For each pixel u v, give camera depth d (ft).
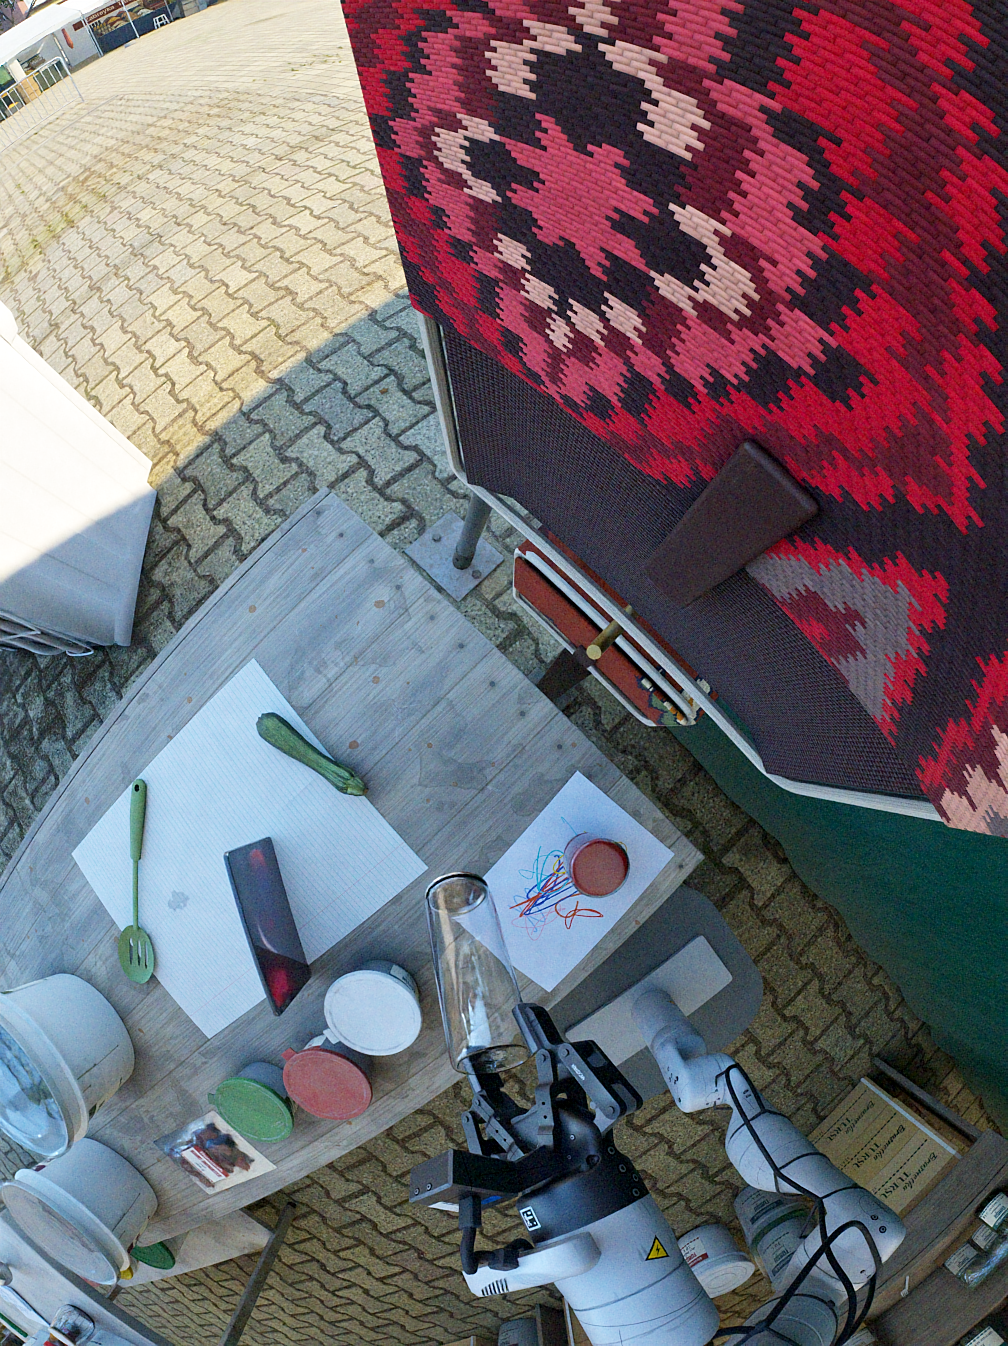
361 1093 1.699
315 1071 1.713
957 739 0.309
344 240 4.991
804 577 0.364
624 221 0.212
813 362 0.206
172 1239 2.338
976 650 0.240
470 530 3.249
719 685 0.839
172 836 2.080
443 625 2.196
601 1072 0.770
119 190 5.665
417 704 2.155
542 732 2.136
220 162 5.577
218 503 4.474
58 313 5.065
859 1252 0.547
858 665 0.379
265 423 4.586
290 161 5.446
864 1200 0.722
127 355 4.809
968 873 1.679
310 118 5.751
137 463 4.062
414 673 2.171
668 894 2.041
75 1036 1.568
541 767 2.118
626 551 0.691
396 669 2.174
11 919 2.003
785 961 3.861
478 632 2.192
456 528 4.362
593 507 0.660
